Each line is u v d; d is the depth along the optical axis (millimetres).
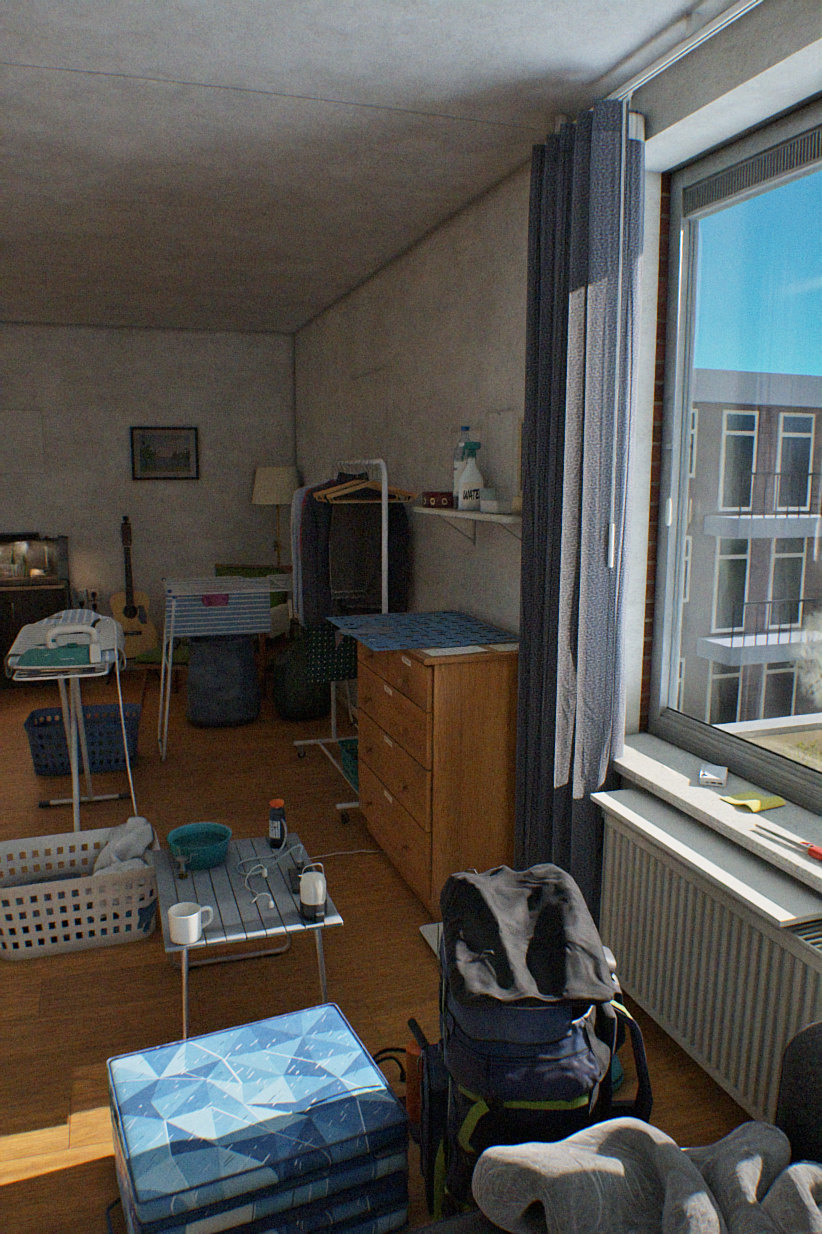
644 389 2702
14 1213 1789
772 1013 1849
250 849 2690
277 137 2789
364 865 3487
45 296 5324
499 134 2761
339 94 2463
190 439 6725
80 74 2308
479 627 3395
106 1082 2208
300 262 4512
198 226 3824
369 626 3380
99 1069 2258
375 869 3452
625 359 2424
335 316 5632
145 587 6808
